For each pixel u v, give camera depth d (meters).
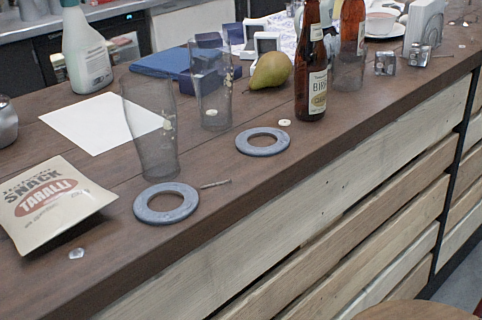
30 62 2.046
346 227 1.021
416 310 0.798
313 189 0.864
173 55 1.163
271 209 0.790
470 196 1.637
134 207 0.655
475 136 1.433
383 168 1.046
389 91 0.958
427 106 1.095
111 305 0.616
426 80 0.996
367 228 1.103
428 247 1.502
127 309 0.631
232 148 0.795
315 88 0.823
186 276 0.694
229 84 0.804
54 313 0.517
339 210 0.968
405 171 1.171
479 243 1.969
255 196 0.703
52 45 2.117
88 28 0.995
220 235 0.724
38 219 0.601
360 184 0.994
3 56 1.960
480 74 1.269
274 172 0.723
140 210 0.647
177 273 0.677
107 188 0.712
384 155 1.026
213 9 2.672
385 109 0.898
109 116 0.933
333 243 1.004
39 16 2.093
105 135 0.863
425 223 1.394
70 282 0.547
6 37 1.919
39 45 2.086
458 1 1.543
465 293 1.745
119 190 0.706
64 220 0.606
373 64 1.095
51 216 0.605
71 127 0.900
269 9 2.961
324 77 0.822
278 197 0.800
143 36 2.429
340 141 0.822
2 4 2.327
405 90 0.958
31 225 0.597
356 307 1.239
